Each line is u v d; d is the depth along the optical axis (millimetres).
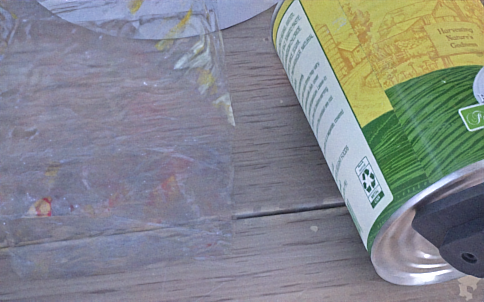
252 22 528
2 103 510
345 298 457
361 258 466
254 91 509
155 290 462
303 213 477
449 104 412
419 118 412
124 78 515
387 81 422
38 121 505
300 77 456
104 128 502
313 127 456
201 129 500
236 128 499
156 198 483
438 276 458
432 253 442
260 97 507
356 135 426
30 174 492
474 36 432
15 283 466
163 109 506
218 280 463
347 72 433
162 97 509
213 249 471
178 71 516
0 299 463
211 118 502
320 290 460
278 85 510
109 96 510
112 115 505
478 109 410
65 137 500
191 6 504
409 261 440
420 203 410
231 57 518
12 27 532
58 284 465
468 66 421
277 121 500
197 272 466
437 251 442
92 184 488
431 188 401
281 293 460
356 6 439
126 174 490
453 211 393
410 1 435
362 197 423
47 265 470
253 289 461
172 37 521
